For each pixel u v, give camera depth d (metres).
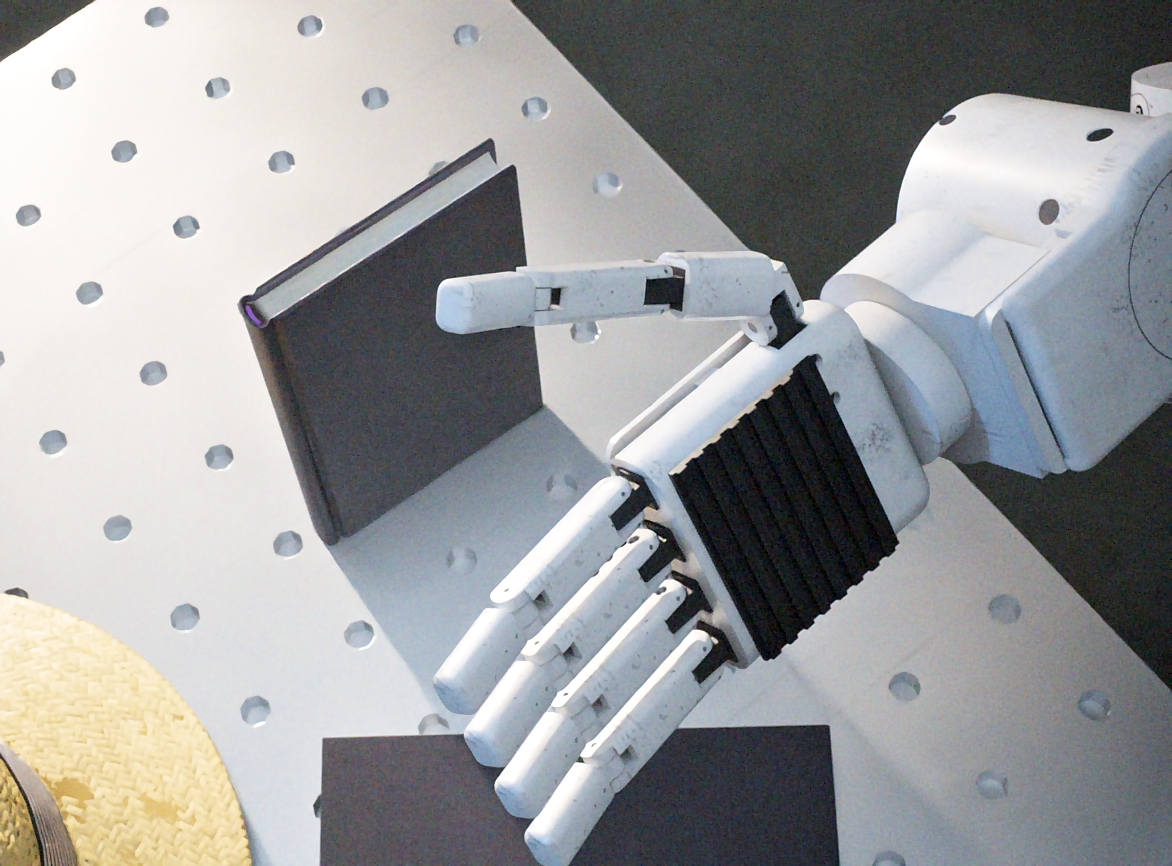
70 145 1.169
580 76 1.158
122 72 1.184
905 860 0.984
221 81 1.181
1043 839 0.982
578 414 1.083
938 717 1.008
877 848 0.987
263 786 1.024
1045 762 0.996
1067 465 0.748
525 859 0.983
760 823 0.980
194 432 1.098
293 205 1.143
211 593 1.064
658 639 0.737
